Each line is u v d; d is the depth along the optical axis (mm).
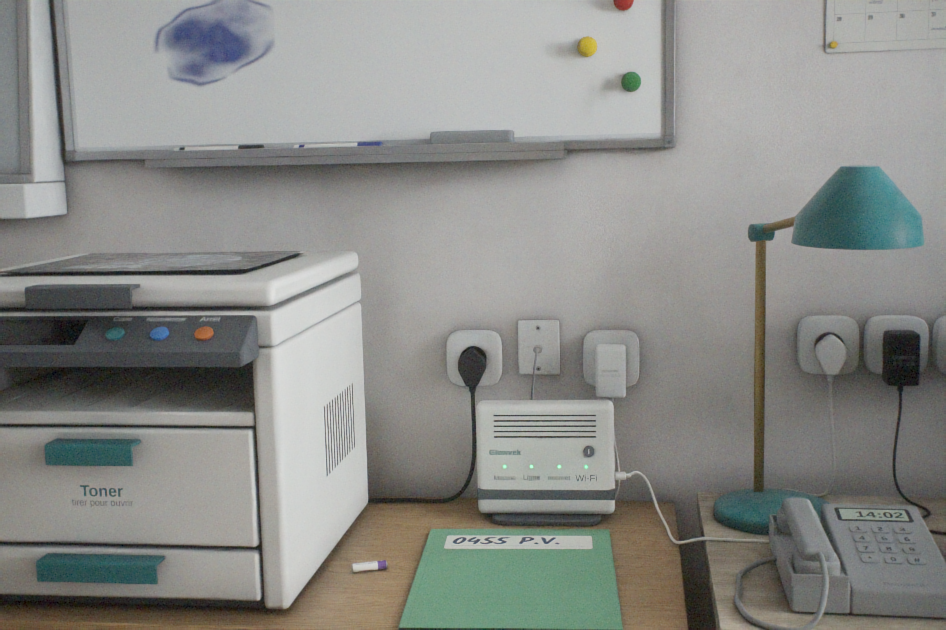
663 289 1625
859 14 1534
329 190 1675
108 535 1290
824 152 1567
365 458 1631
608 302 1639
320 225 1685
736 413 1635
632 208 1615
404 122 1633
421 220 1662
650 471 1665
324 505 1419
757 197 1589
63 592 1308
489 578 1361
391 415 1710
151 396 1347
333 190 1674
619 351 1584
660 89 1575
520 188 1634
